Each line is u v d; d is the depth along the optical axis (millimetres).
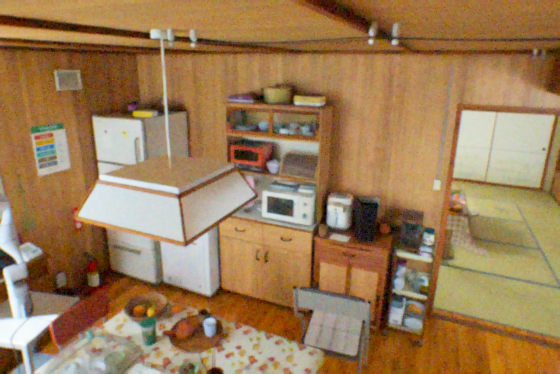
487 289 3693
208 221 1409
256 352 1935
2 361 2598
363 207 2891
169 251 3553
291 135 3075
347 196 3177
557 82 2350
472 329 3124
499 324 3189
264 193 3194
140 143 3277
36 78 2974
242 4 804
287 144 3419
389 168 3105
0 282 2536
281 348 1964
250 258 3357
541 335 3060
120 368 1786
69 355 1729
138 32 1486
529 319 3254
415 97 2887
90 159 3539
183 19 1079
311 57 3150
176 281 3605
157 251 3630
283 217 3173
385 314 3312
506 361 2785
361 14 934
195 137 3851
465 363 2762
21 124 2908
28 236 3065
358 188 3259
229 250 3435
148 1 774
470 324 3179
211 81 3611
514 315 3306
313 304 2260
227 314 3298
